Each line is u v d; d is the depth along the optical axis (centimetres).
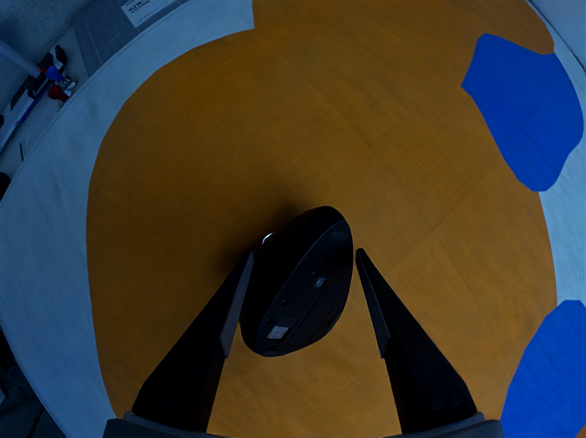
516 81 23.5
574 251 21.4
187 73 23.9
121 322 21.8
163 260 22.3
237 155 23.0
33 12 25.7
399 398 7.2
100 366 21.4
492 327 21.1
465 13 24.6
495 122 23.0
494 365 20.6
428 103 23.2
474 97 23.3
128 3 35.4
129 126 23.6
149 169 23.1
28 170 23.7
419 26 24.2
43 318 21.9
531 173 22.4
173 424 5.8
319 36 24.1
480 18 24.5
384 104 23.2
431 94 23.3
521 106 23.2
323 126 23.1
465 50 23.9
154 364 21.4
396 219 22.3
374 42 23.9
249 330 15.0
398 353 8.3
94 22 35.9
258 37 24.2
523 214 22.0
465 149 22.7
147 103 23.8
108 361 21.4
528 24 24.7
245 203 22.6
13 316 21.9
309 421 20.7
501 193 22.3
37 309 22.0
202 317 10.4
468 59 23.7
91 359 21.4
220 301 11.5
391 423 20.4
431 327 21.3
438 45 23.9
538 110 23.1
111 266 22.3
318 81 23.5
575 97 23.4
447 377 6.7
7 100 37.6
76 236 22.7
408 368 7.5
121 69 24.4
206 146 23.1
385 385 20.9
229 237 22.4
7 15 19.3
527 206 22.1
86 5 37.7
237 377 21.3
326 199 22.5
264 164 22.9
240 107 23.4
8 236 23.0
